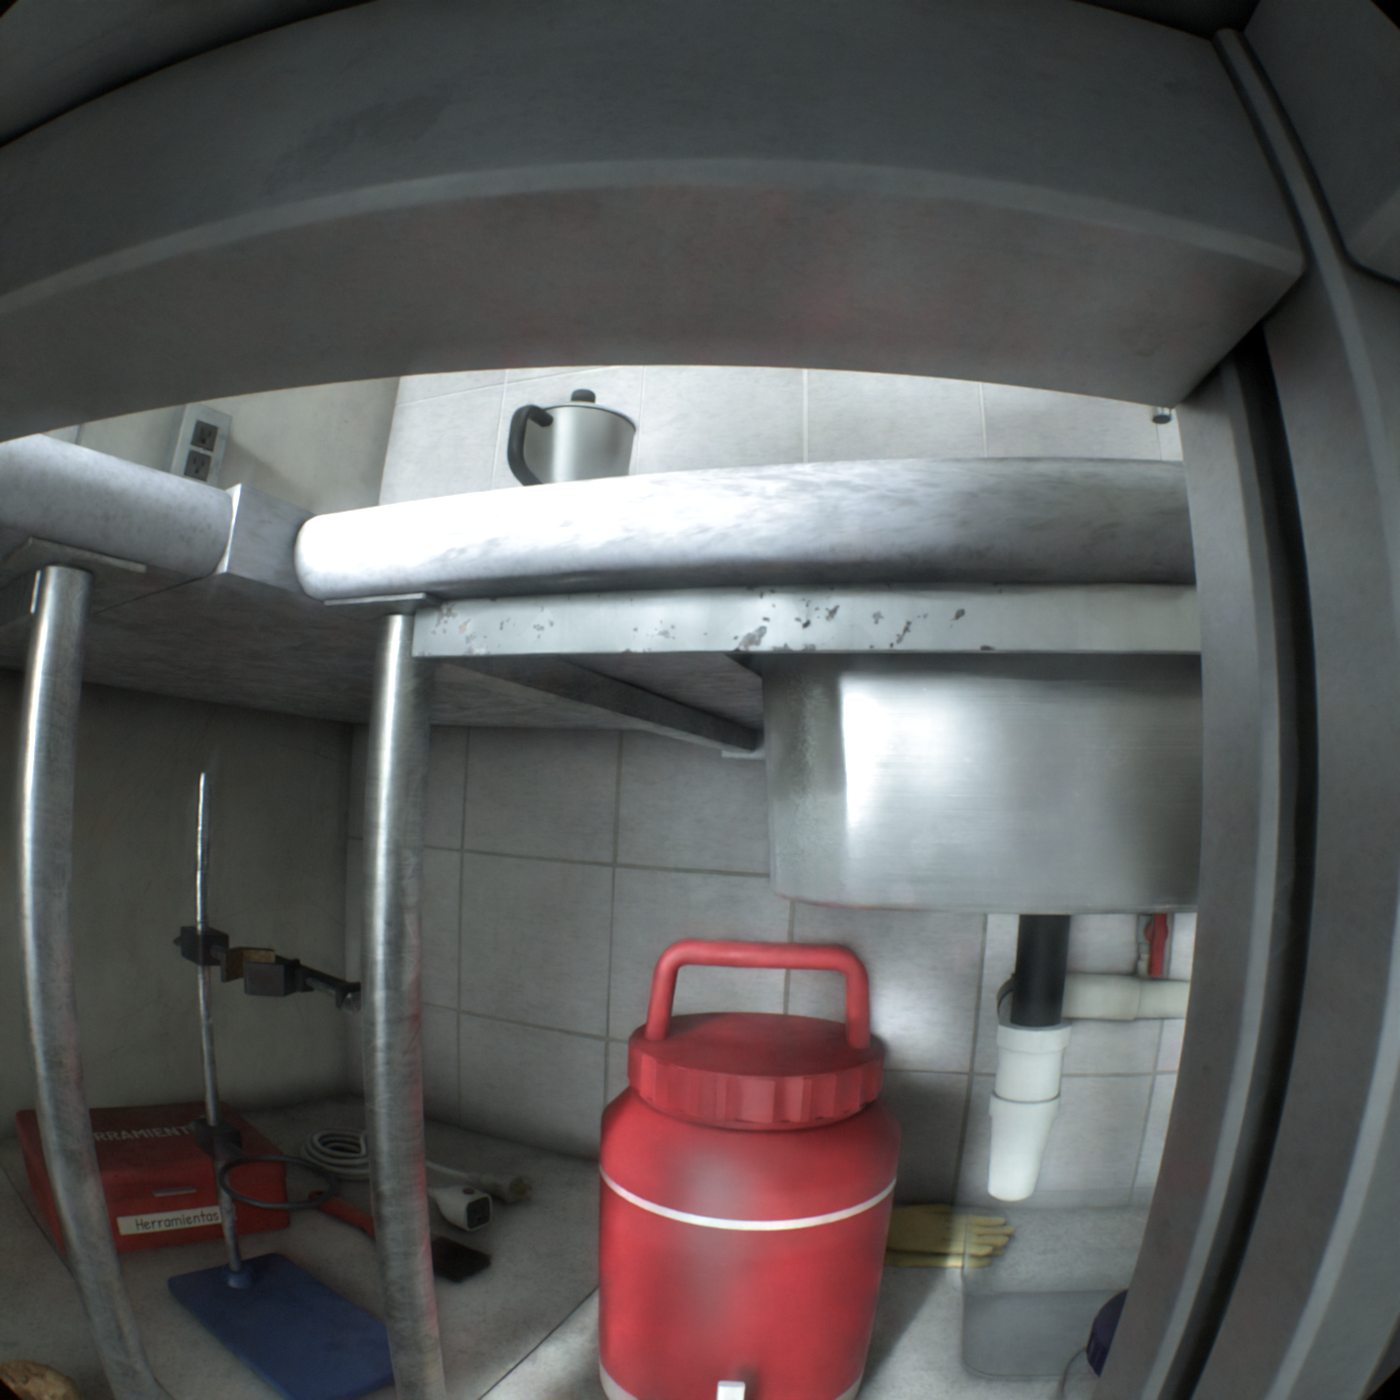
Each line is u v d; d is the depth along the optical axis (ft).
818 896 1.436
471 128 0.205
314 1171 2.660
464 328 0.282
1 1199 1.658
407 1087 1.189
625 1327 1.498
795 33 0.204
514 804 3.493
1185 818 1.237
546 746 3.479
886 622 1.024
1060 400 2.998
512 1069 3.352
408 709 1.251
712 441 3.425
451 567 1.123
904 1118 2.849
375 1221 1.157
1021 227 0.205
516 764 3.512
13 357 0.254
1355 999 0.173
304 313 0.263
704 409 3.455
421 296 0.259
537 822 3.451
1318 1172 0.167
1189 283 0.212
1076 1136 2.634
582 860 3.371
